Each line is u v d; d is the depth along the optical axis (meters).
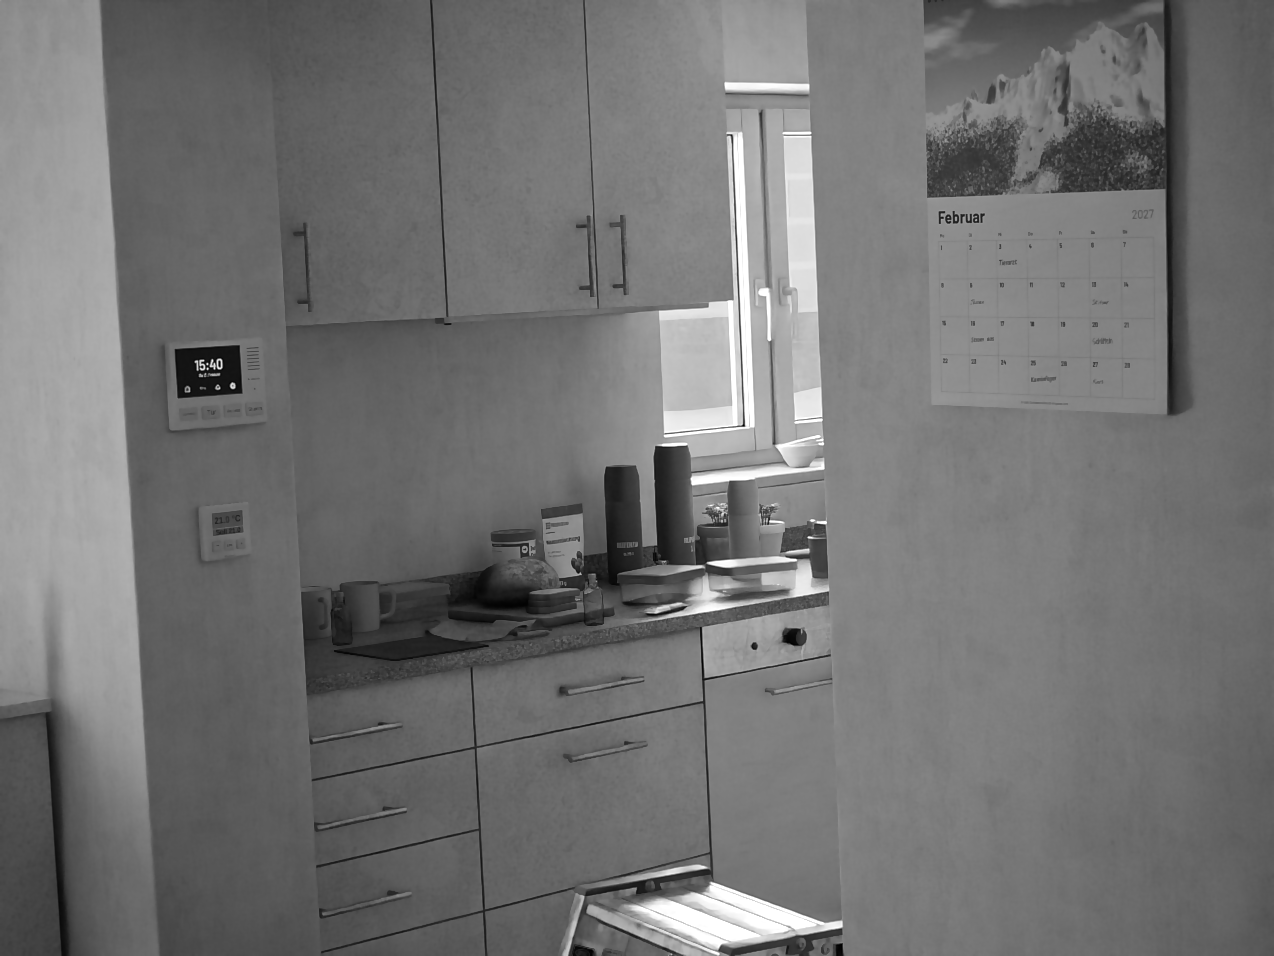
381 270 5.025
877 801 2.825
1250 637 2.448
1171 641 2.516
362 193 4.989
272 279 4.080
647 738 5.198
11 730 4.089
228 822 4.054
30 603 4.172
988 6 2.602
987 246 2.631
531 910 5.005
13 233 4.107
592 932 3.558
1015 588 2.655
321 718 4.657
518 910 4.983
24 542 4.169
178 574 3.980
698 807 5.300
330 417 5.382
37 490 4.123
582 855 5.090
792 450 6.427
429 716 4.823
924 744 2.767
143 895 3.992
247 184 4.044
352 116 4.967
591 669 5.091
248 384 4.031
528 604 5.211
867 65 2.741
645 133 5.481
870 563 2.801
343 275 4.964
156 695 3.959
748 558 5.624
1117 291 2.516
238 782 4.065
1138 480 2.528
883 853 2.825
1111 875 2.596
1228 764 2.479
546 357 5.774
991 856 2.711
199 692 4.011
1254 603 2.441
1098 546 2.571
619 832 5.154
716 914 3.453
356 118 4.974
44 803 4.132
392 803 4.770
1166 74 2.462
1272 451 2.412
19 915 4.108
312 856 4.165
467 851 4.893
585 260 5.378
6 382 4.166
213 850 4.037
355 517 5.433
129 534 3.928
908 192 2.714
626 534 5.746
